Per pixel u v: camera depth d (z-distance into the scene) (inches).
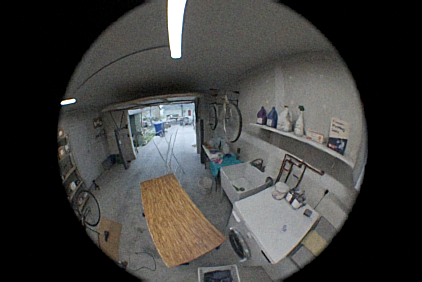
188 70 56.01
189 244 18.34
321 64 8.76
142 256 13.78
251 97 56.87
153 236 17.93
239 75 63.92
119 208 41.30
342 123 7.38
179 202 36.43
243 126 71.09
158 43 20.03
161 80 67.94
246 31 15.97
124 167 94.82
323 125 17.60
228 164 70.32
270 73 36.65
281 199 26.16
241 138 75.55
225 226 46.77
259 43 21.37
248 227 19.57
